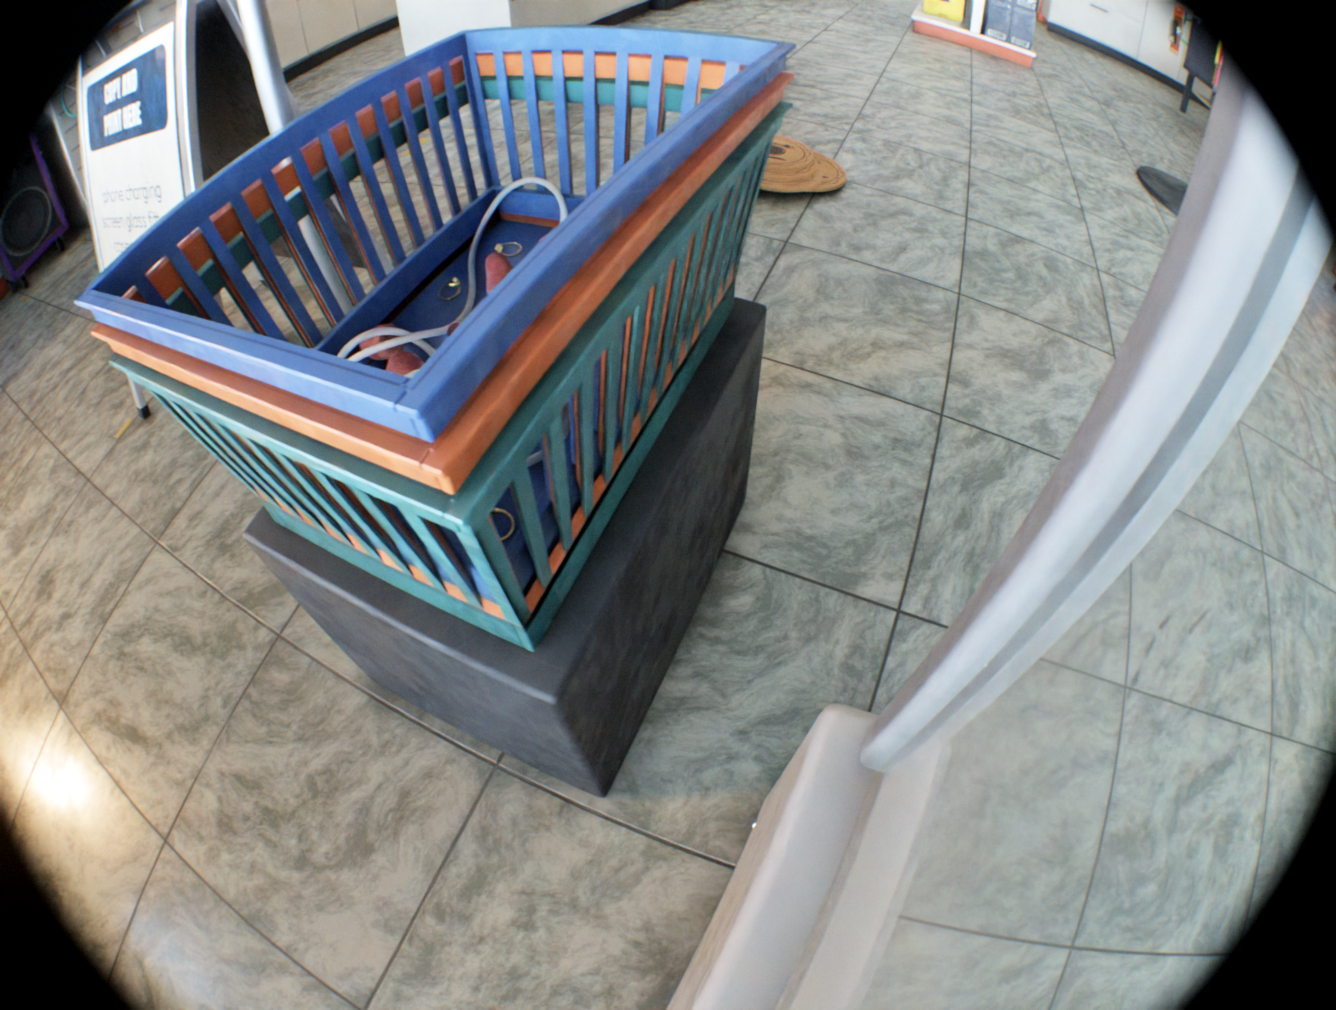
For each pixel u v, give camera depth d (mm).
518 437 238
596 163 522
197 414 310
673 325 416
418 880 571
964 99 1813
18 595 754
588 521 417
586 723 463
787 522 815
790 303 1065
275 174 360
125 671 691
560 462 315
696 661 715
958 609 736
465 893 565
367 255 465
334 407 208
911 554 783
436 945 529
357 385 183
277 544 454
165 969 451
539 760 585
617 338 316
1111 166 1603
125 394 1039
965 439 888
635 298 307
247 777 623
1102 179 1515
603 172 1368
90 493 886
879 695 681
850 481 849
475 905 558
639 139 1478
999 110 1785
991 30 2264
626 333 347
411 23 1783
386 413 195
